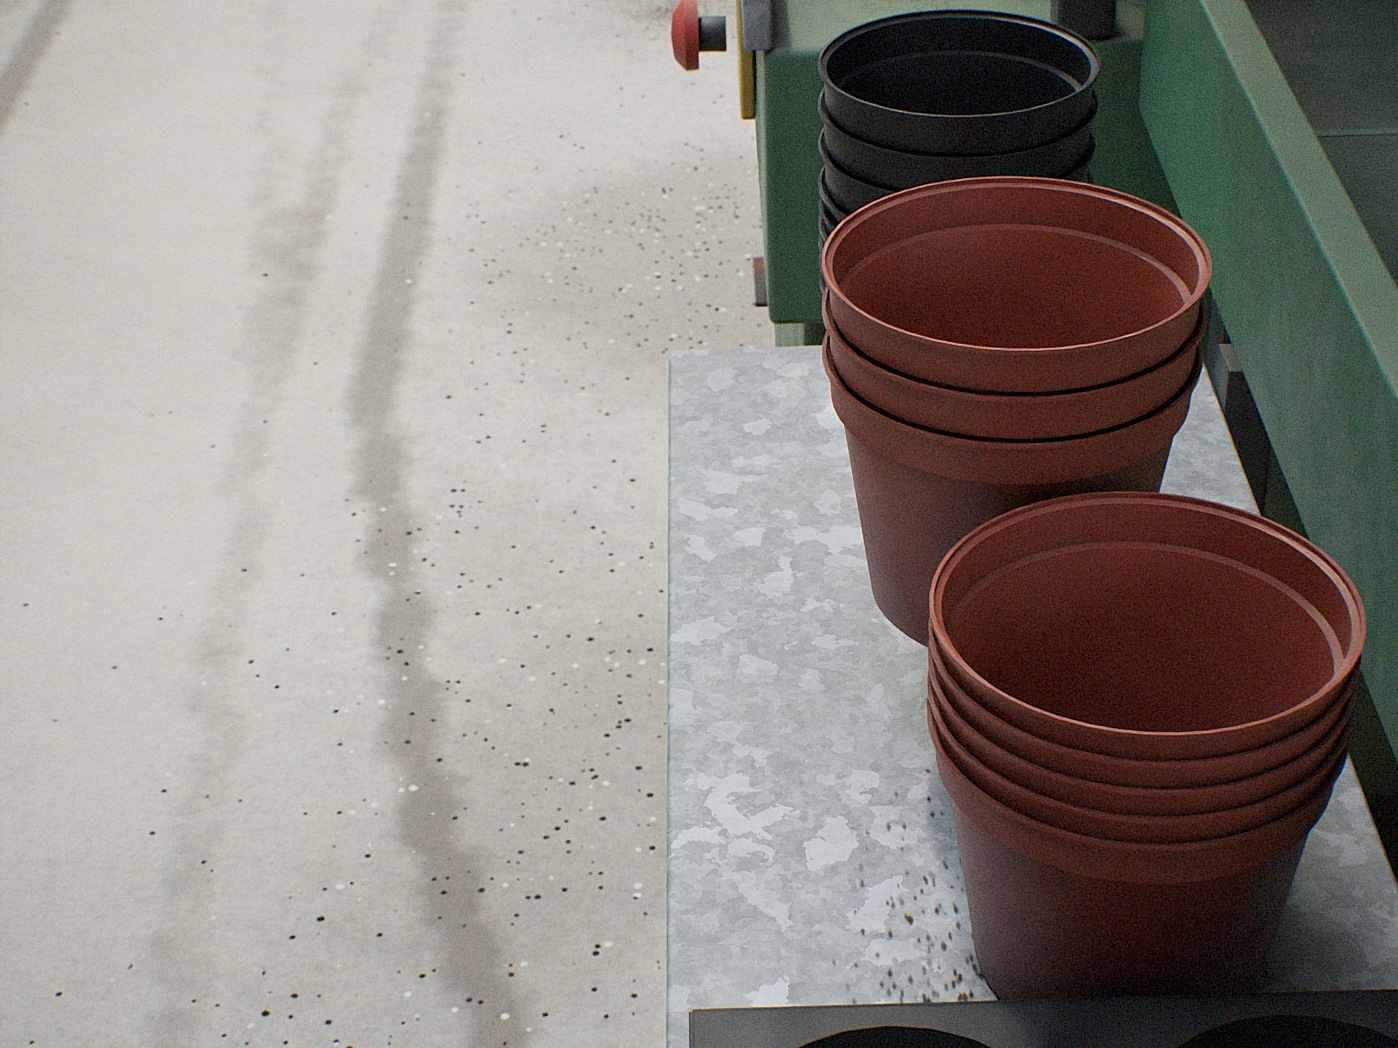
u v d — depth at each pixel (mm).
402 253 2585
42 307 2510
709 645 914
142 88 2985
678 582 949
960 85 981
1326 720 666
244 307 2495
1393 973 756
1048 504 744
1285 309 946
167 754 1881
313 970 1674
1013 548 742
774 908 791
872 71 968
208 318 2477
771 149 1306
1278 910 719
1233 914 698
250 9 3195
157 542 2132
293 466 2230
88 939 1708
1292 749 665
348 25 3136
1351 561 858
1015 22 965
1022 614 750
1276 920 724
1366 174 992
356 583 2068
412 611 2030
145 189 2741
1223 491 990
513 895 1731
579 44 3055
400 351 2405
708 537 975
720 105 2881
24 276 2571
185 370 2388
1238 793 663
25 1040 1628
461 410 2305
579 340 2411
